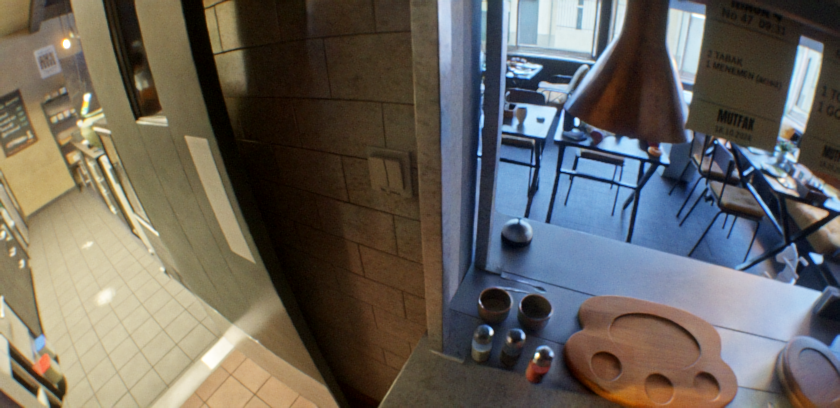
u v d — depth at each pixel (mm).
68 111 2981
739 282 632
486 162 600
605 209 2547
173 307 1743
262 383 1375
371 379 1109
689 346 500
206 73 429
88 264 2051
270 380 1393
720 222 2310
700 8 263
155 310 1707
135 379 1276
